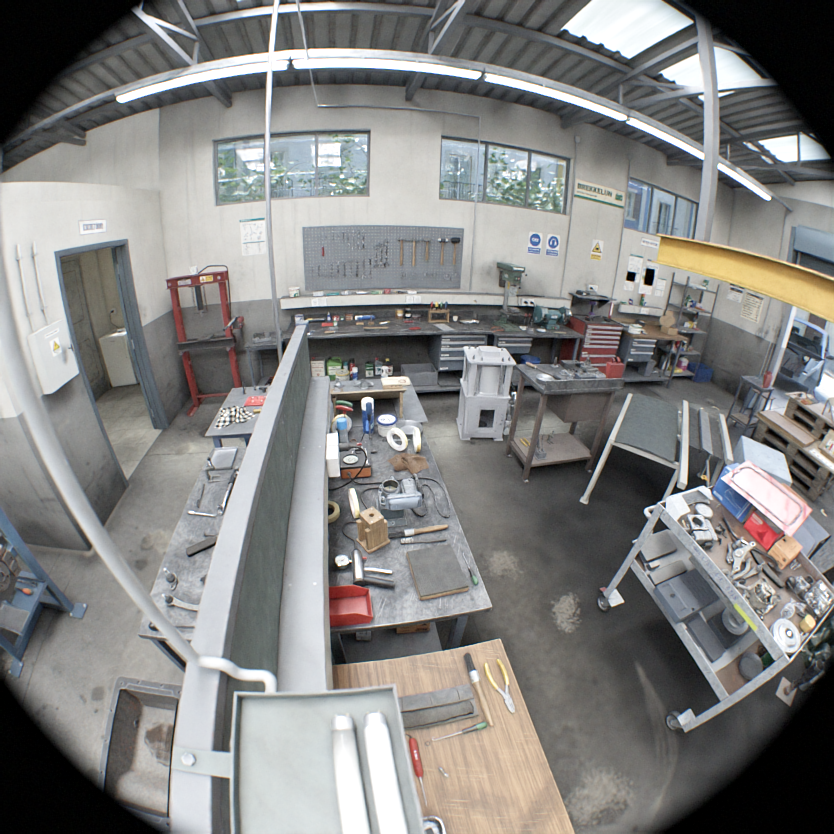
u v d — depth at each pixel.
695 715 1.117
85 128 2.334
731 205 4.187
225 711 0.314
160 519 2.360
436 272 4.130
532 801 0.522
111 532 2.147
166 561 1.177
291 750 0.267
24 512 1.665
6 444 1.411
